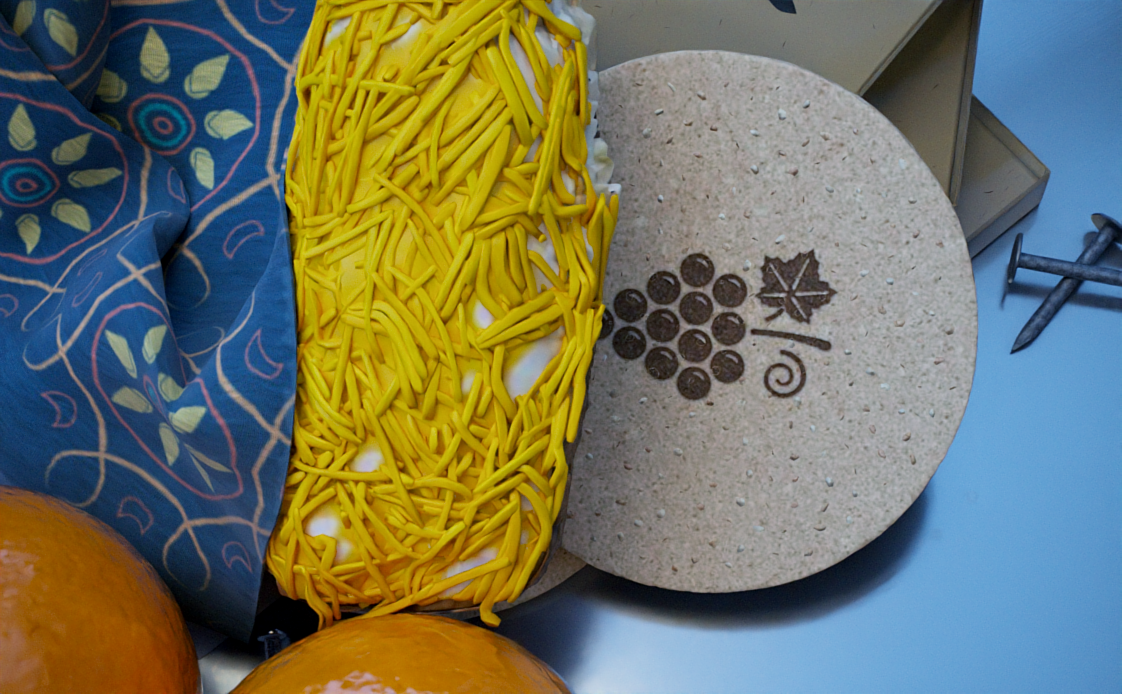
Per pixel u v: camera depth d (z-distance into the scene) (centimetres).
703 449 45.8
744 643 47.2
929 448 45.1
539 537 41.9
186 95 46.1
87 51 44.7
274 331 41.5
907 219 44.5
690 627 47.4
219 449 41.9
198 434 41.9
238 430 41.7
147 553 45.1
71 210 46.9
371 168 40.2
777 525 45.8
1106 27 51.8
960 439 48.6
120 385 43.9
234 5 45.8
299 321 41.6
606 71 44.8
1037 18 51.9
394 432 41.1
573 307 41.0
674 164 44.9
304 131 41.2
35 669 39.6
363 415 41.1
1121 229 49.1
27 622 39.9
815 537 45.8
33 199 46.4
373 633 40.8
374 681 39.5
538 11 40.2
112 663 40.5
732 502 45.9
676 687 47.0
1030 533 47.8
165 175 46.3
